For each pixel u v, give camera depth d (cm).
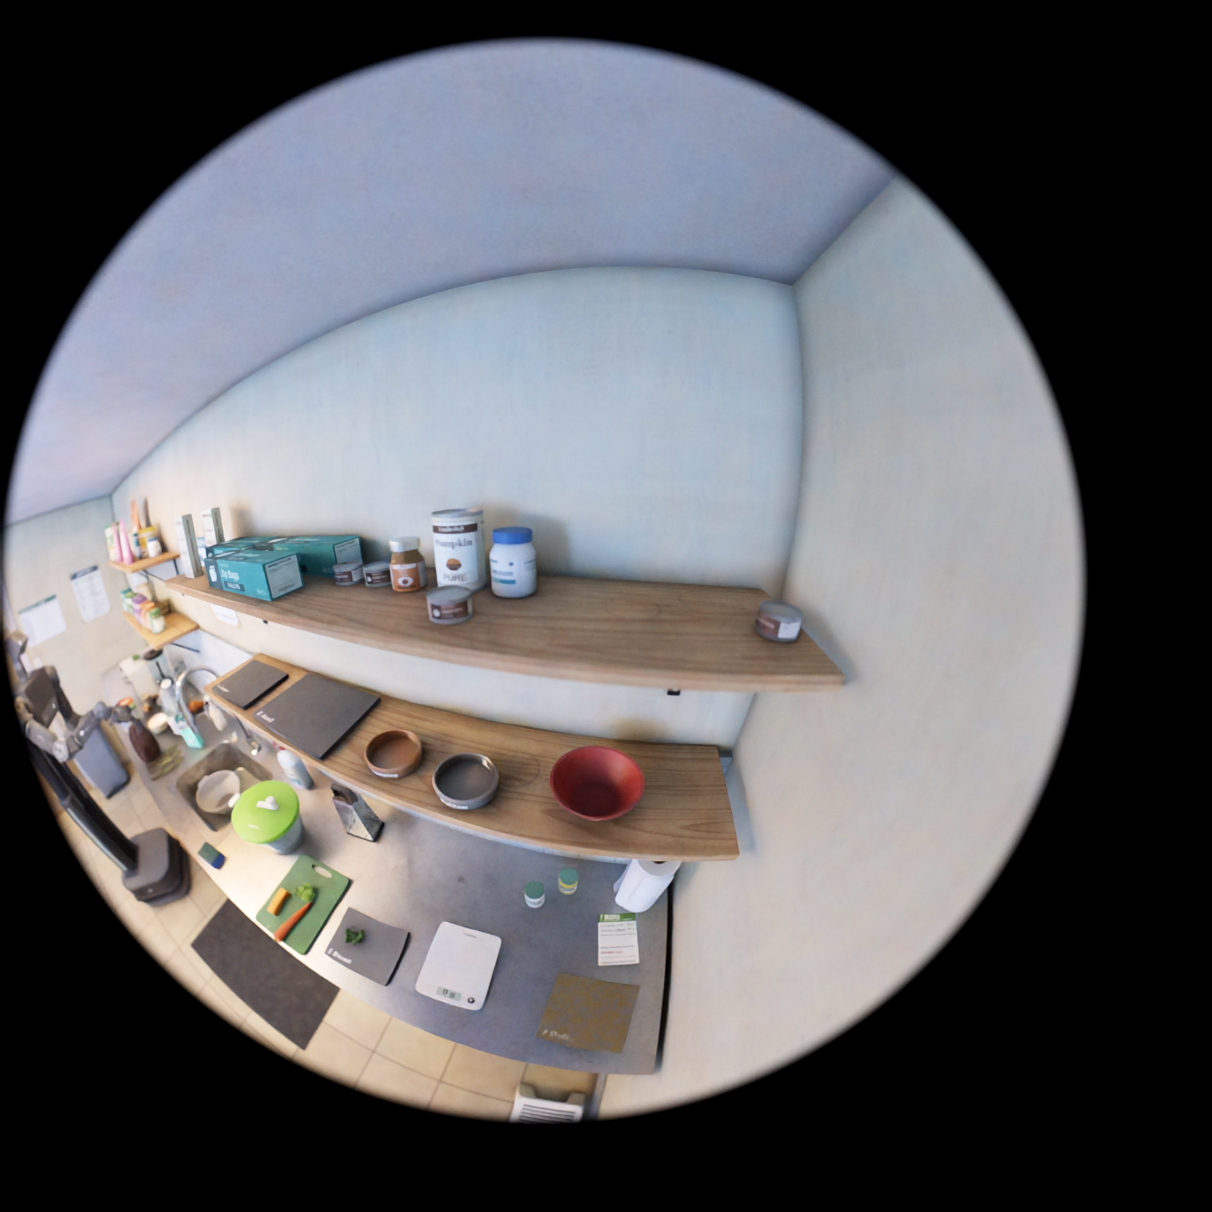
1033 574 5.5
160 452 76.7
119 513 118.0
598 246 30.8
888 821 14.1
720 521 44.8
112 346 15.1
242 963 45.2
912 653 17.2
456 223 25.0
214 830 68.1
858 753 21.6
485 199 21.2
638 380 41.2
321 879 59.4
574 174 17.5
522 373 44.4
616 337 39.7
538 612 39.4
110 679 111.5
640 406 42.4
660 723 58.0
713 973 27.1
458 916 58.6
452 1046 42.9
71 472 43.0
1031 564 5.6
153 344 22.7
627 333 39.2
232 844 58.6
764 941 21.5
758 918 25.7
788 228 18.1
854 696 24.6
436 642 32.3
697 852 35.7
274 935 35.9
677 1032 22.5
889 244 9.4
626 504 47.4
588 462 46.7
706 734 56.6
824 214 13.2
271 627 79.4
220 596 43.0
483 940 51.6
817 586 35.1
